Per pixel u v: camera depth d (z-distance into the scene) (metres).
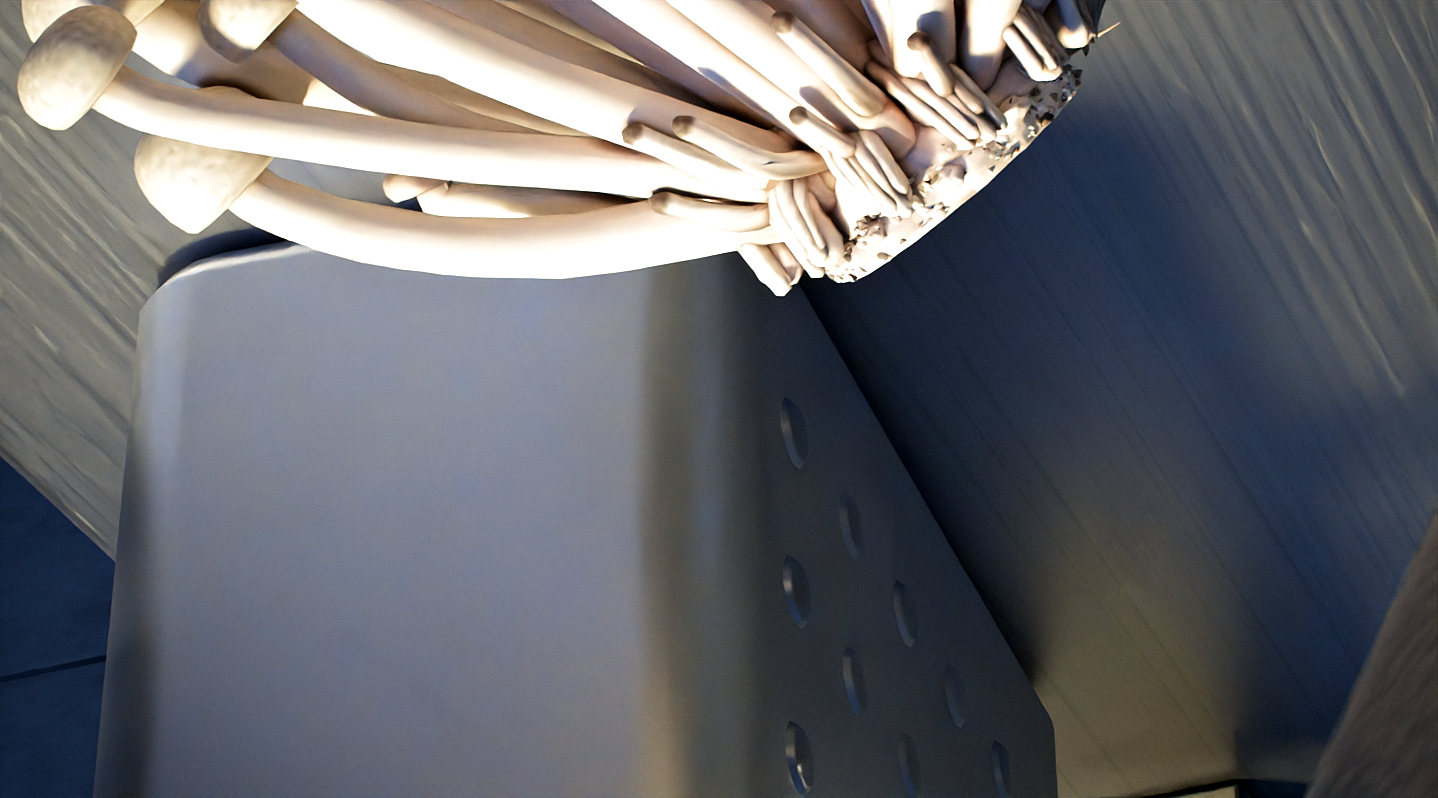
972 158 0.372
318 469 0.465
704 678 0.436
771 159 0.371
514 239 0.386
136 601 0.464
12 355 0.512
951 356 0.512
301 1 0.370
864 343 0.509
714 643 0.440
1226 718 0.591
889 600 0.501
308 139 0.374
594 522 0.449
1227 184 0.481
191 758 0.448
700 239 0.383
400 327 0.473
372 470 0.462
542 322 0.467
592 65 0.382
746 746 0.435
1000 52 0.371
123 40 0.367
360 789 0.439
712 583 0.444
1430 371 0.515
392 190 0.394
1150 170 0.479
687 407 0.456
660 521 0.447
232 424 0.472
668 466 0.451
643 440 0.453
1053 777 0.573
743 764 0.433
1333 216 0.487
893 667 0.497
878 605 0.496
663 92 0.382
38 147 0.475
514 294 0.470
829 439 0.488
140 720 0.453
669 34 0.368
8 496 1.631
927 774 0.503
